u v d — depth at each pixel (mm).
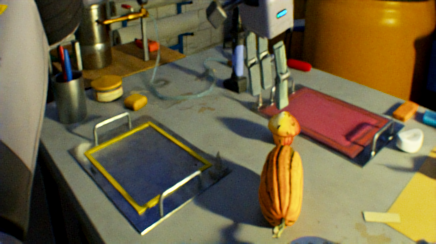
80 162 937
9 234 260
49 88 3236
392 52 2130
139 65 1578
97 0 422
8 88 291
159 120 1125
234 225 722
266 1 495
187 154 943
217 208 767
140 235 712
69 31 401
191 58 1625
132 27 3458
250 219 734
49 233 2140
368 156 892
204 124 1087
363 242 662
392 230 679
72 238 2100
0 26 309
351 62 2252
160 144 993
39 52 334
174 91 1314
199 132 1047
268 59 619
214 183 838
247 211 755
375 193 778
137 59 1651
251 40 590
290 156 747
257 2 509
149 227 723
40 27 356
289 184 687
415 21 2075
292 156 748
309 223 716
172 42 4013
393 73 2170
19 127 289
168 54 1692
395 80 2183
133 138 1028
